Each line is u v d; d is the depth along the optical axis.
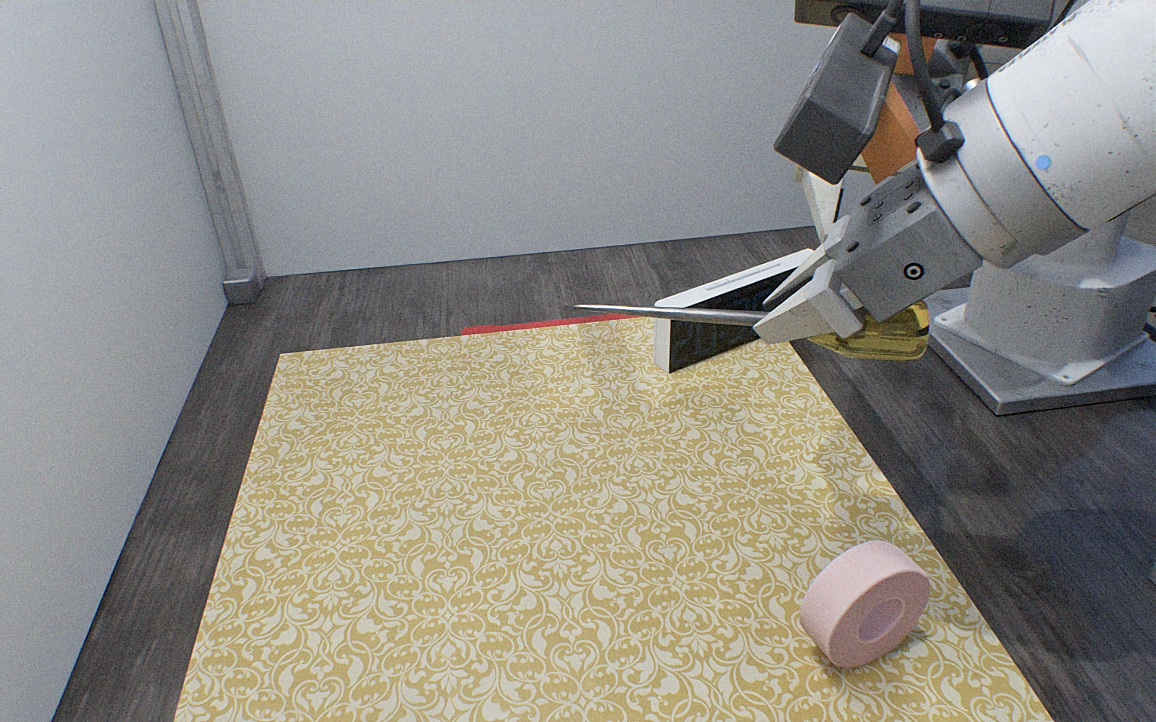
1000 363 0.695
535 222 0.927
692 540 0.555
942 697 0.451
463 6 0.802
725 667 0.472
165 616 0.520
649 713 0.450
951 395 0.685
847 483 0.597
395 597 0.524
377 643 0.495
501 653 0.485
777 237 0.956
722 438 0.646
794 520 0.568
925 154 0.346
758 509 0.578
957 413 0.664
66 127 0.550
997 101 0.333
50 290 0.509
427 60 0.823
